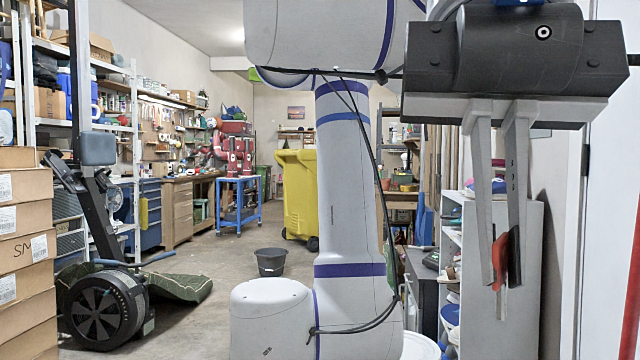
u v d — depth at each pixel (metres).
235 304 0.767
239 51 7.333
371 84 0.965
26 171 2.058
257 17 0.364
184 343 2.633
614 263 1.054
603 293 1.100
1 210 1.923
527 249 1.422
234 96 9.262
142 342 2.645
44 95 2.922
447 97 0.254
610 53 0.227
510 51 0.219
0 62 2.558
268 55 0.392
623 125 1.025
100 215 2.684
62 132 3.987
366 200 0.857
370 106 10.533
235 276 4.041
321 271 0.826
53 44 2.981
